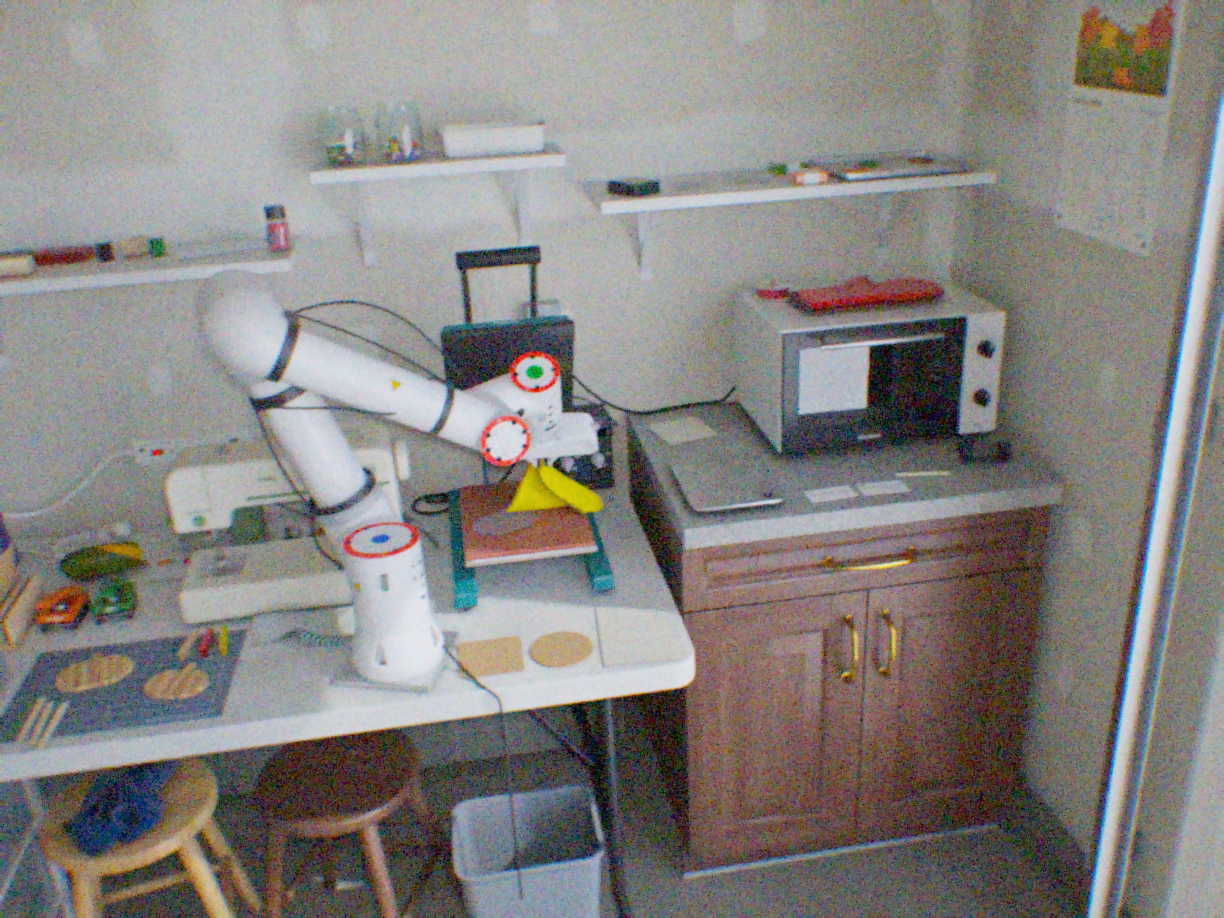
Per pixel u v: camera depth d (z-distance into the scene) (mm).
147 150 2055
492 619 1897
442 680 1736
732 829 2207
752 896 2267
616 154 2200
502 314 2288
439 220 2193
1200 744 1744
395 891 2326
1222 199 1477
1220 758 1763
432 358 2300
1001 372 2242
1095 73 1810
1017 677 2177
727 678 2071
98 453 2261
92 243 2102
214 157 2079
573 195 2217
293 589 1919
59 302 2134
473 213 2198
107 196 2074
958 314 2082
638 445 2289
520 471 2432
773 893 2272
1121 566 1897
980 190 2245
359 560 1661
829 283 2328
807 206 2307
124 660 1816
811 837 2250
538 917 2015
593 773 2237
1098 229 1850
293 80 2050
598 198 2031
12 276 1931
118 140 2040
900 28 2197
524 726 2692
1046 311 2047
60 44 1964
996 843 2372
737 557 1972
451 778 2651
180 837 1869
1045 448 2104
